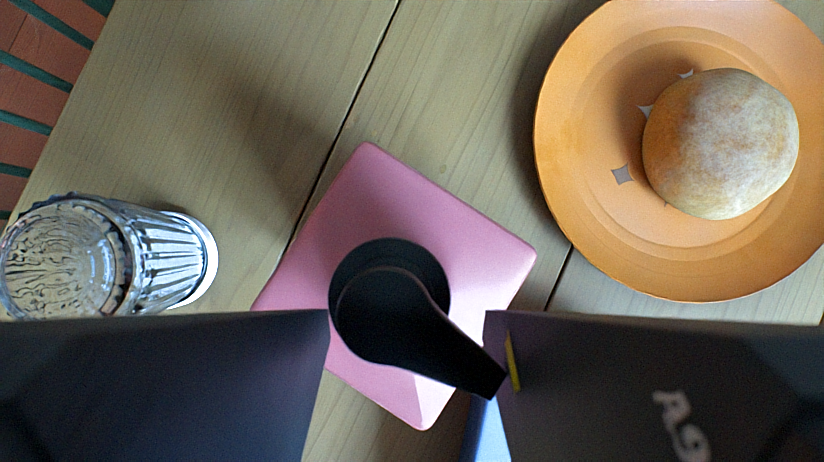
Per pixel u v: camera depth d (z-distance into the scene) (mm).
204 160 267
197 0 271
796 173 266
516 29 274
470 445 228
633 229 264
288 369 75
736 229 266
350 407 263
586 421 51
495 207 269
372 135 269
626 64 268
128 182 266
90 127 267
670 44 269
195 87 269
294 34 271
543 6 275
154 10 270
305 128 269
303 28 271
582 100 266
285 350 73
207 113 268
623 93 267
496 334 101
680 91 238
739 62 270
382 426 263
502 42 273
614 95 267
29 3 446
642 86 268
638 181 266
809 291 271
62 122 266
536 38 274
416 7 273
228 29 270
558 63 256
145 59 269
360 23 272
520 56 273
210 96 269
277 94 269
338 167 268
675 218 265
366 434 263
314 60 271
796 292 271
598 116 267
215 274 265
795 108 267
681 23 267
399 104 271
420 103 271
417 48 272
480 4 274
